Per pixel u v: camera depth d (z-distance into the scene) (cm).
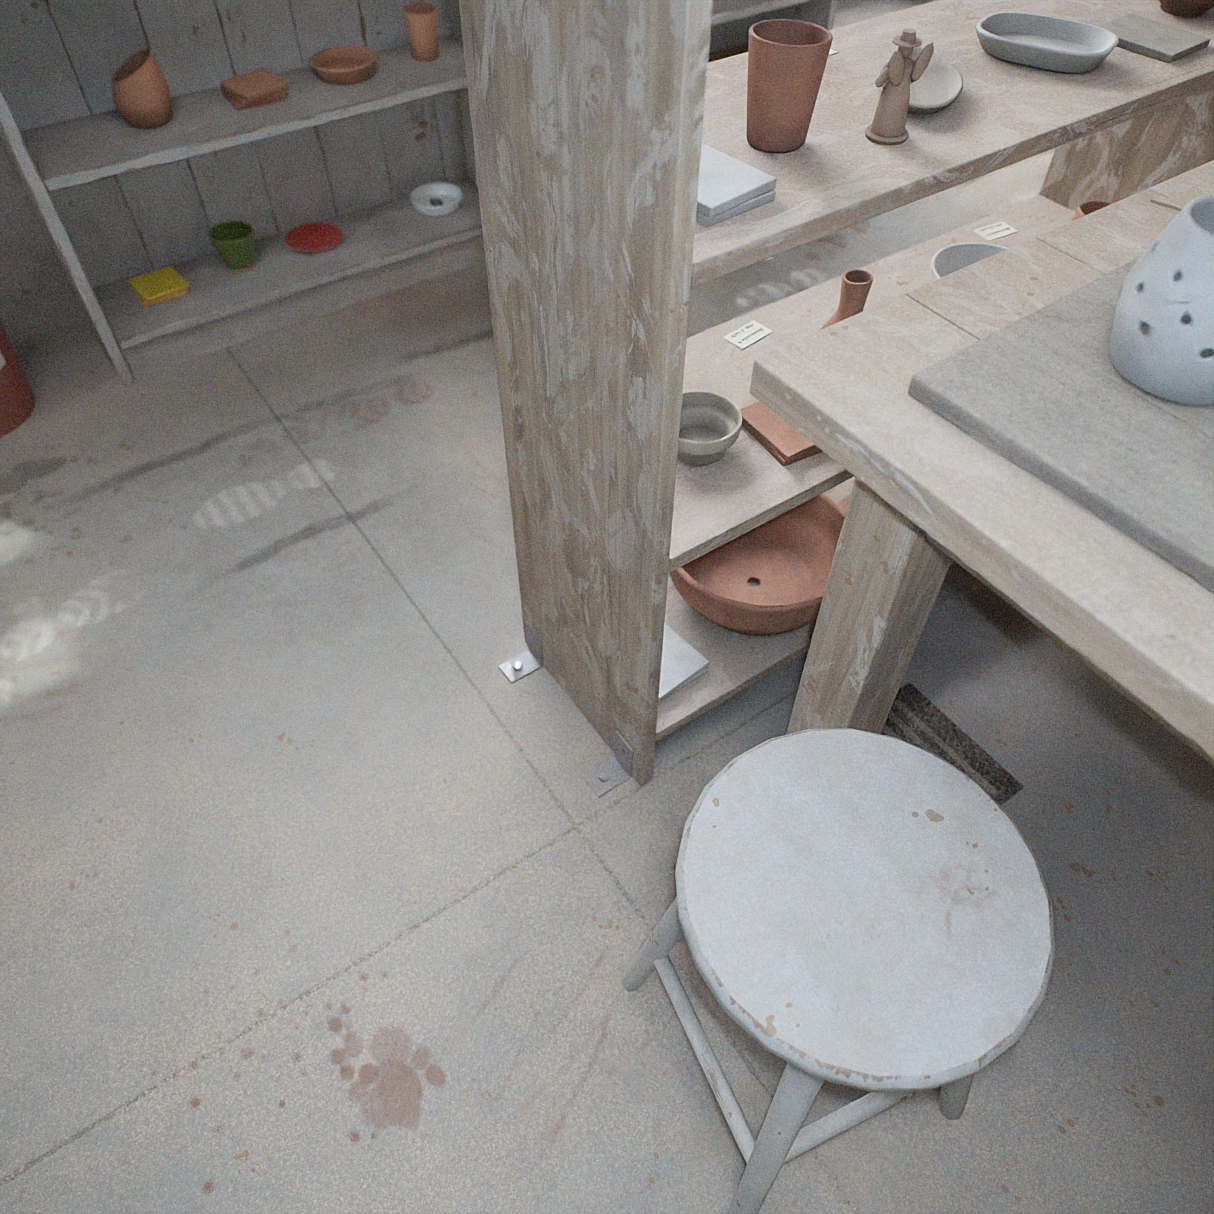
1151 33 104.7
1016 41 98.8
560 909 122.1
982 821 81.4
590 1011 113.9
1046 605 58.8
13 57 167.5
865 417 68.0
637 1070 109.7
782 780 83.8
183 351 197.5
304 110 181.8
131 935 119.4
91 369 196.8
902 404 69.0
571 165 78.4
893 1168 103.5
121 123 177.2
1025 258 82.6
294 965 117.2
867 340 74.3
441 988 115.5
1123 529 60.0
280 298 200.6
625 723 127.6
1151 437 64.0
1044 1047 111.8
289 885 123.9
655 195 70.6
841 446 68.5
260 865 125.7
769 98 82.8
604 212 77.3
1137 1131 106.1
